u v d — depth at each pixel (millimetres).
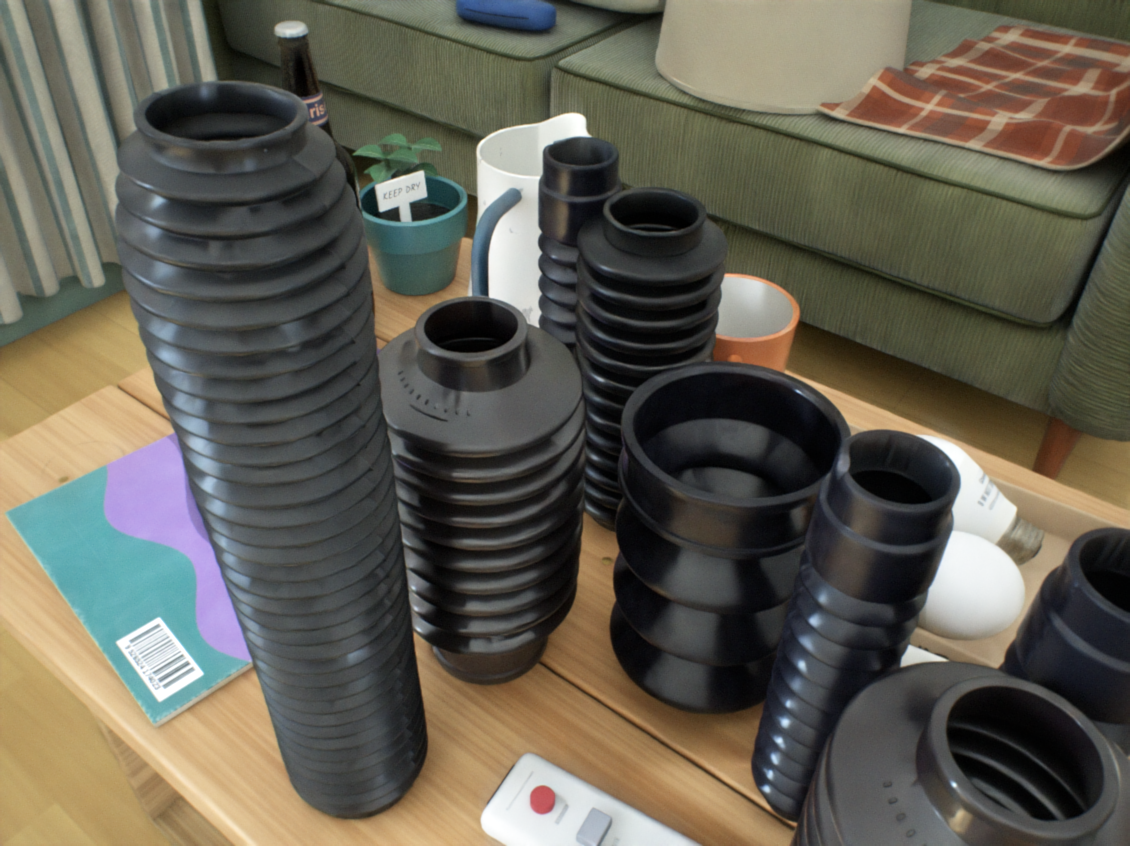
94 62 1405
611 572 584
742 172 1215
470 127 1473
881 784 271
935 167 1084
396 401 405
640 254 483
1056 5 1450
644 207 518
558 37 1396
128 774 853
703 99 1223
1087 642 298
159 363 295
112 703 509
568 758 488
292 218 261
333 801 442
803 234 1208
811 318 1293
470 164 1545
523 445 396
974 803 246
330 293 281
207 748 489
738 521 396
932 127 1140
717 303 511
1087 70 1262
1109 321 1025
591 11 1489
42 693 1025
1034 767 309
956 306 1161
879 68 1179
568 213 531
